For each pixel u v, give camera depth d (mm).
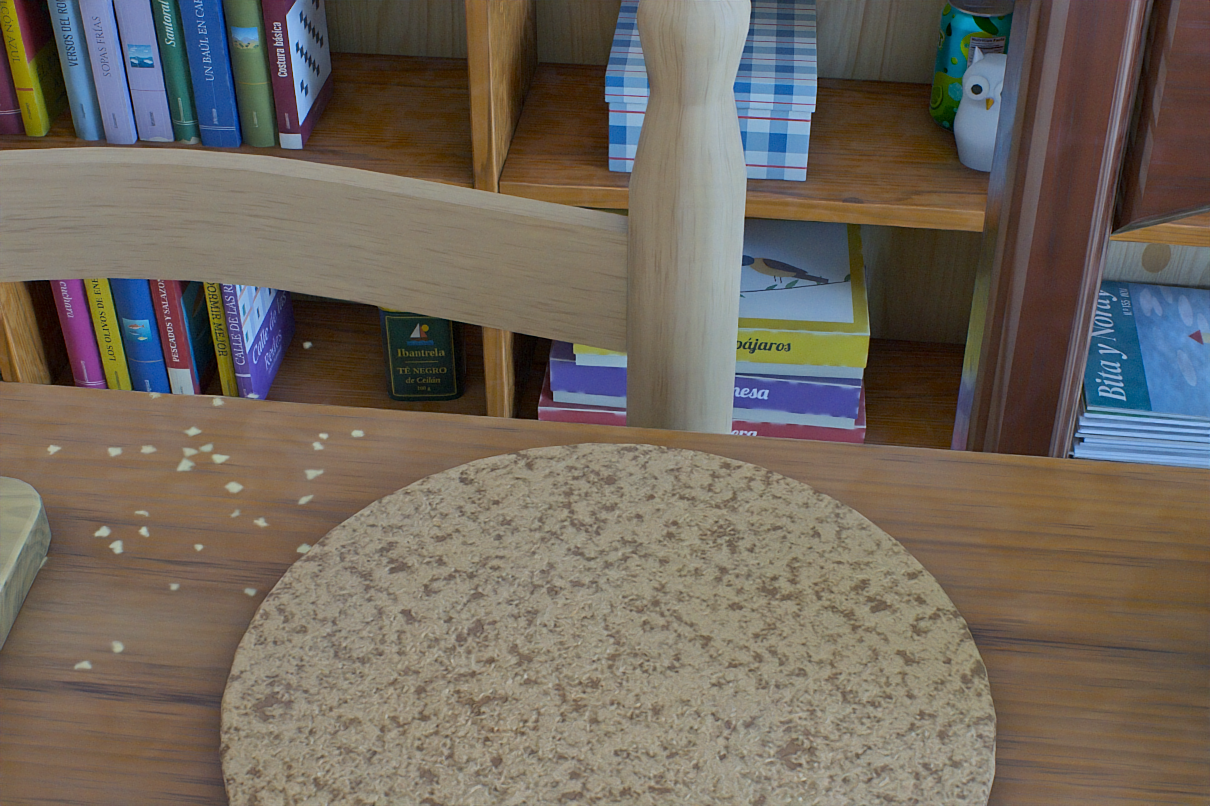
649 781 358
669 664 385
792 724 370
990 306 523
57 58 1434
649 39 447
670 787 356
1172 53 469
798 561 413
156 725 383
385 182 509
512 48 1378
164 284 1495
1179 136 482
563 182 1353
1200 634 406
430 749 365
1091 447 1465
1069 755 376
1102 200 494
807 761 362
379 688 379
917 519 440
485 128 1320
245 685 380
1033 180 491
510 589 405
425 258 517
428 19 1518
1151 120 482
